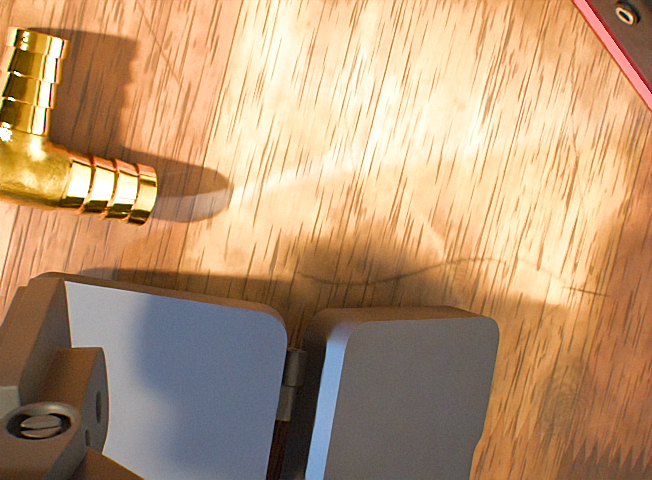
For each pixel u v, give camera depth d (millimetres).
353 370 368
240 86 386
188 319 358
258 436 363
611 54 428
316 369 370
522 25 417
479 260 425
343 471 373
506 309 431
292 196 397
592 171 435
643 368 455
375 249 410
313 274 404
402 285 416
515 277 431
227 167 388
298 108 394
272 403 362
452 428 403
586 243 439
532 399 441
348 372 367
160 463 362
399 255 414
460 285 424
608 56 430
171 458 362
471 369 404
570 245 436
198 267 390
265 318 359
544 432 445
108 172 361
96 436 253
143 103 376
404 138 408
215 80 383
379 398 378
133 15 371
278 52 388
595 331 446
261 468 364
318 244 403
